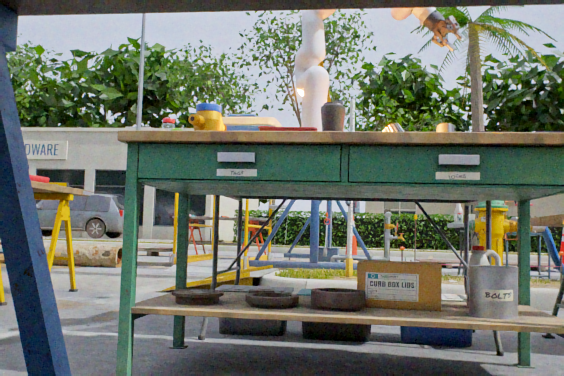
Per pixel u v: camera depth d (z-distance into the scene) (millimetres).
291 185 1839
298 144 1824
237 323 2725
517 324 1698
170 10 677
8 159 606
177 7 667
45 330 586
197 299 1932
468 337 2569
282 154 1808
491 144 1719
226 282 4653
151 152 1862
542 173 1705
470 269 1887
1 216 602
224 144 1834
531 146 1734
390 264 2007
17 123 638
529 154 1714
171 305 1907
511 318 1810
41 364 584
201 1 648
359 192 2046
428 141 1729
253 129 2614
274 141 1788
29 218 611
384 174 1763
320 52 2126
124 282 1838
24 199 611
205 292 1981
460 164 1737
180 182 1848
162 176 1851
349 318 1746
